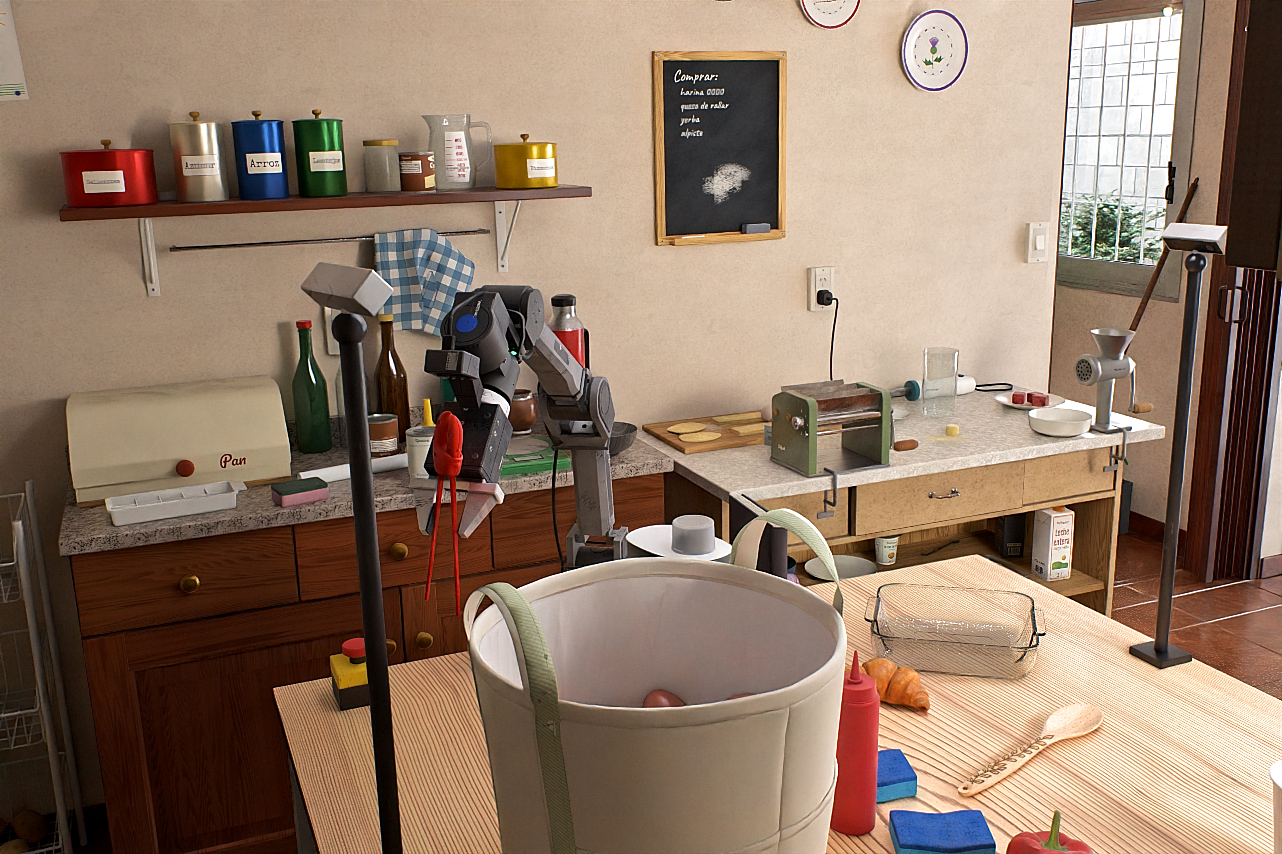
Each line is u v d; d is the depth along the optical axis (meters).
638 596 1.321
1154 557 4.308
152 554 2.199
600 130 2.851
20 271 2.445
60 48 2.386
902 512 2.790
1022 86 3.285
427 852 1.296
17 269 2.442
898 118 3.157
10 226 2.420
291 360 2.691
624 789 1.003
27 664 2.616
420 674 1.721
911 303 3.300
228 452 2.380
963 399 3.284
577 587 1.298
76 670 2.659
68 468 2.544
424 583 2.424
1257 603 3.883
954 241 3.310
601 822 1.020
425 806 1.384
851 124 3.107
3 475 2.515
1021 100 3.294
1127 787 1.388
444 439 1.196
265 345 2.662
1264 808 1.339
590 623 1.310
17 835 2.678
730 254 3.055
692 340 3.066
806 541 1.182
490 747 1.116
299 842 1.698
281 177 2.457
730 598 1.302
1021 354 3.487
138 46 2.438
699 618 1.320
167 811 2.319
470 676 1.711
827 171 3.110
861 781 1.289
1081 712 1.545
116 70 2.432
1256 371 3.925
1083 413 2.926
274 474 2.432
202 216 2.554
